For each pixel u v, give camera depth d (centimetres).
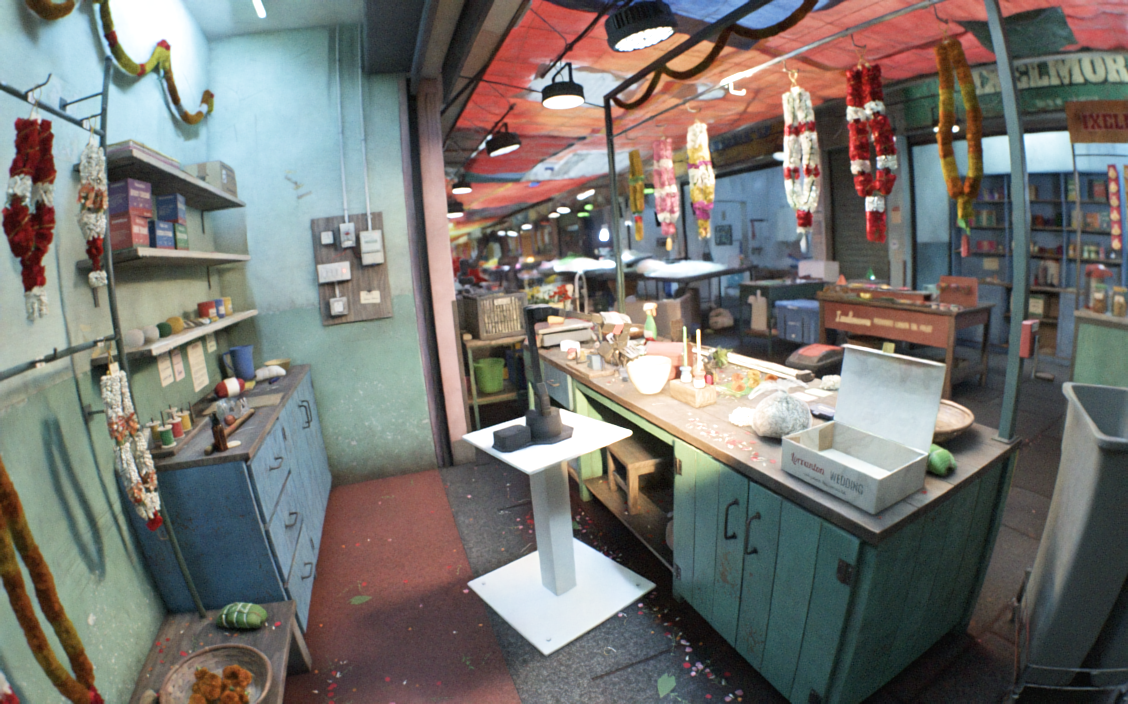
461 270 532.2
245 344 260.0
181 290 193.5
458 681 141.0
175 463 125.5
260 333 262.4
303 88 247.5
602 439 166.3
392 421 298.7
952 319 321.9
